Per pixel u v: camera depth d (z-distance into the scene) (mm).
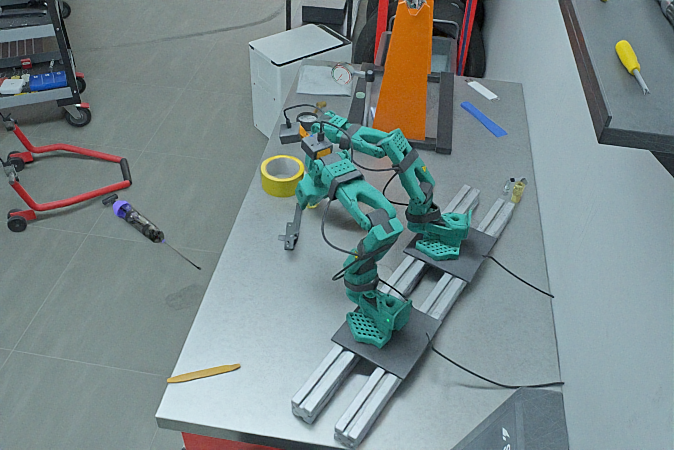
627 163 922
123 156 2954
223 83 3490
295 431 997
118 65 3595
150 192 2767
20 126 3103
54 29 2724
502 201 1384
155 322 2236
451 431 1008
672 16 684
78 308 2266
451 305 1195
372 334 1069
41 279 2362
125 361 2107
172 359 2122
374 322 1088
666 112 552
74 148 2863
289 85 2841
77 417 1945
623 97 568
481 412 1036
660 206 786
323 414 1021
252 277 1239
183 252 2501
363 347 1067
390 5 2758
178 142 3055
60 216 2626
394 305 1047
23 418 1933
